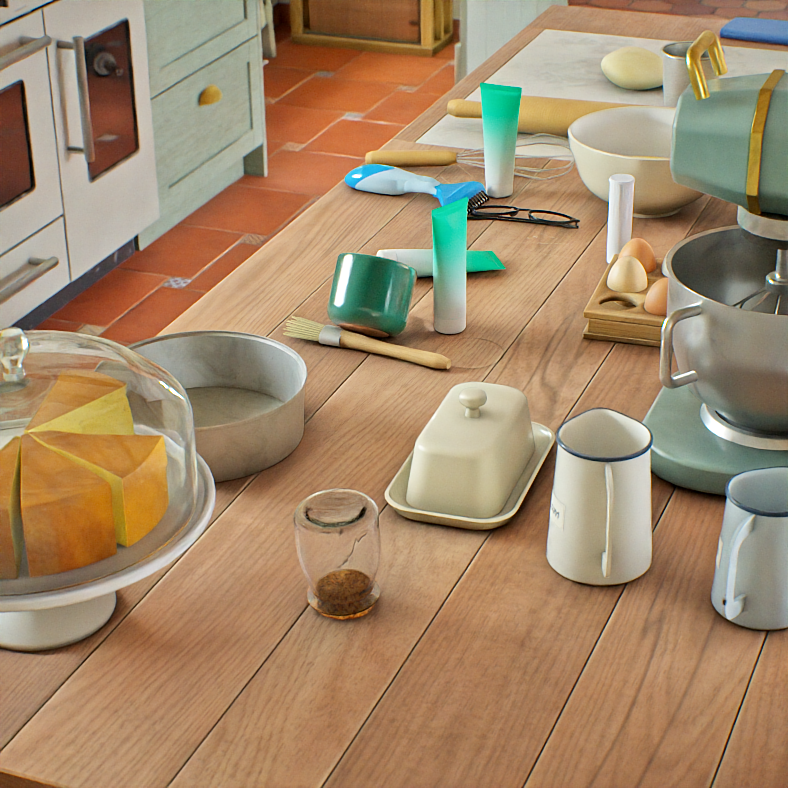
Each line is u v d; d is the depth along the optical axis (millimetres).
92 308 4196
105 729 1298
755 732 1285
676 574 1471
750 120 1476
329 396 1768
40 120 3844
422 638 1395
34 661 1375
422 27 5937
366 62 5942
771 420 1551
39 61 3804
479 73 2720
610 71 2624
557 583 1462
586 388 1775
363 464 1643
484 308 1949
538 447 1654
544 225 2163
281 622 1417
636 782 1238
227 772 1253
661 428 1622
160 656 1378
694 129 1500
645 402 1745
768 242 1523
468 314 1935
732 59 2767
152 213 4381
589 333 1872
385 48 6021
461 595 1448
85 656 1380
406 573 1478
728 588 1349
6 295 3719
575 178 2306
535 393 1766
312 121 5401
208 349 1766
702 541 1516
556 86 2656
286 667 1363
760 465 1559
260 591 1457
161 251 4501
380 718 1305
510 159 2225
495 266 2024
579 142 2141
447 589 1456
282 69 5884
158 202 4401
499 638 1394
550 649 1379
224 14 4600
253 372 1765
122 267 4413
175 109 4434
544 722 1299
